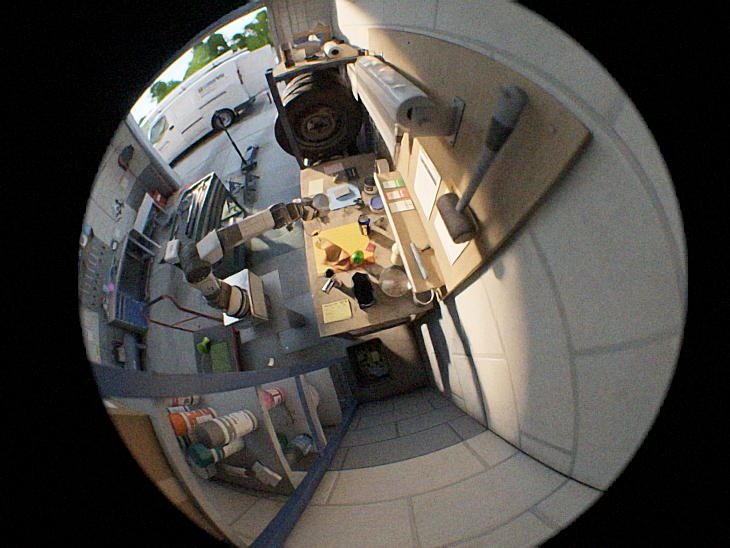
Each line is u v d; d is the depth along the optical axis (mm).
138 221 1497
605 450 77
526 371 346
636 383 71
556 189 195
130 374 80
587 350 182
